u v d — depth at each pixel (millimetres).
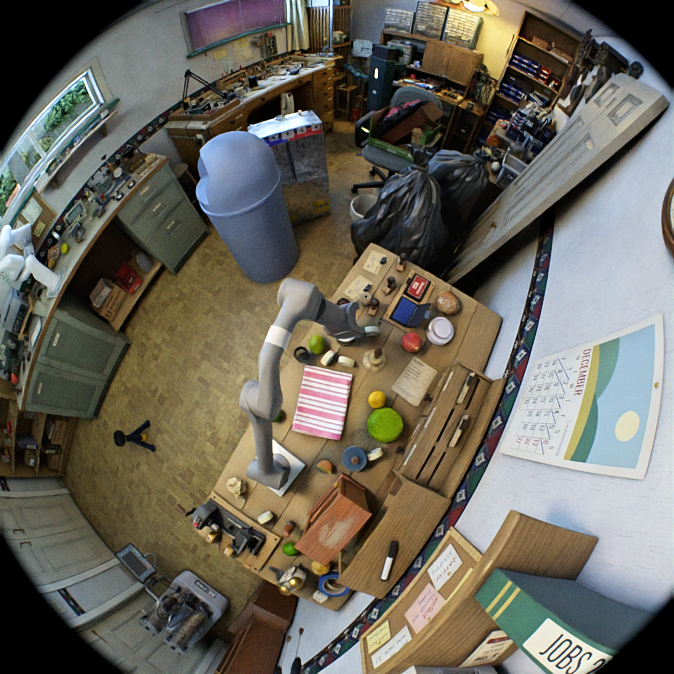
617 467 211
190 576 1095
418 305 973
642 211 284
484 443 649
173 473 1387
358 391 882
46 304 763
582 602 82
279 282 1799
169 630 659
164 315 1691
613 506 181
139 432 1357
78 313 1063
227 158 845
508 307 996
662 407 173
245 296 1759
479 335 960
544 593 111
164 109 1051
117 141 893
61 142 423
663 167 170
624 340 302
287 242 1556
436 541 540
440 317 934
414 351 874
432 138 1445
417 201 989
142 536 1190
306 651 502
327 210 1936
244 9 623
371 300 901
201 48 778
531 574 161
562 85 962
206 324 1689
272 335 458
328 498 685
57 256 839
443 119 2075
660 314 219
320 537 519
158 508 1292
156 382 1551
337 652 401
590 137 450
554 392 459
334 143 2297
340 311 667
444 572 405
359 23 1367
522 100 1223
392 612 419
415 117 1266
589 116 438
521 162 1167
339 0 827
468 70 1425
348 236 1933
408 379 899
